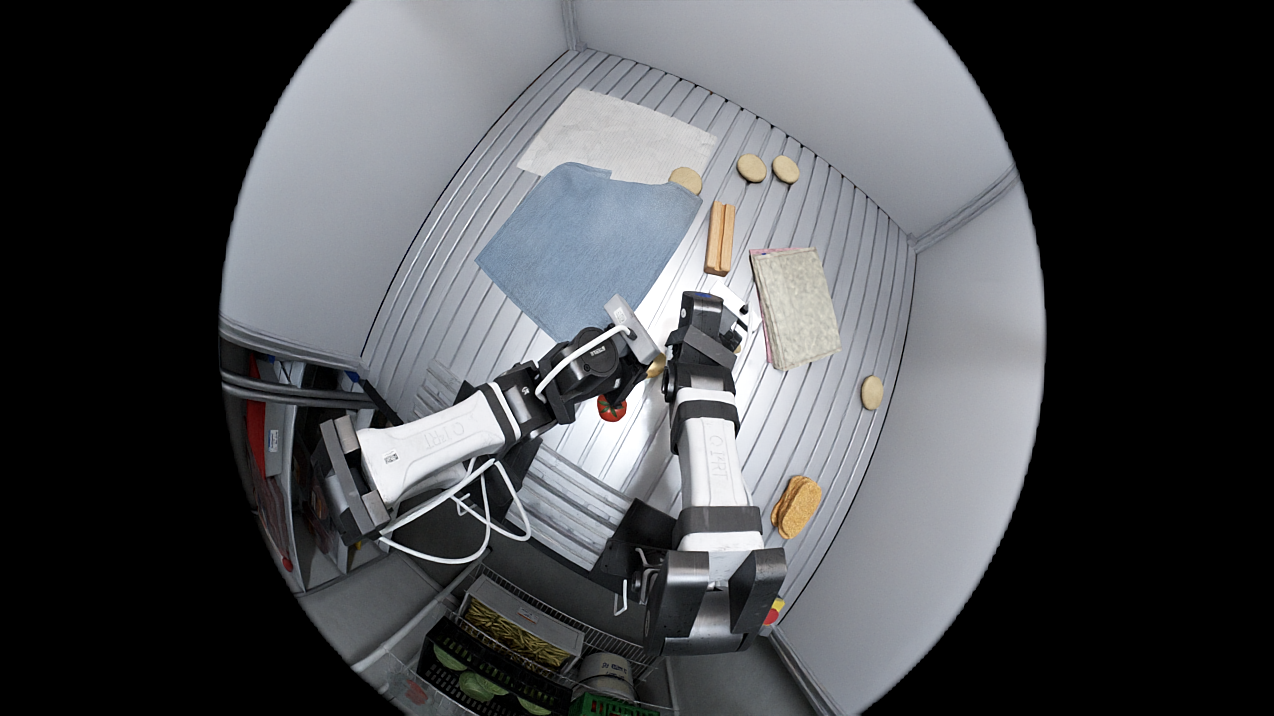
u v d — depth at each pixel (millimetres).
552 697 633
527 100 764
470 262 687
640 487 620
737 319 489
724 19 519
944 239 564
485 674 590
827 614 439
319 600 434
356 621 564
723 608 204
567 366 354
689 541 208
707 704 661
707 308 406
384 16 224
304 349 415
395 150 492
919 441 473
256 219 188
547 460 588
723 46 601
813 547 591
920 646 128
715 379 372
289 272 334
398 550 1278
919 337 605
